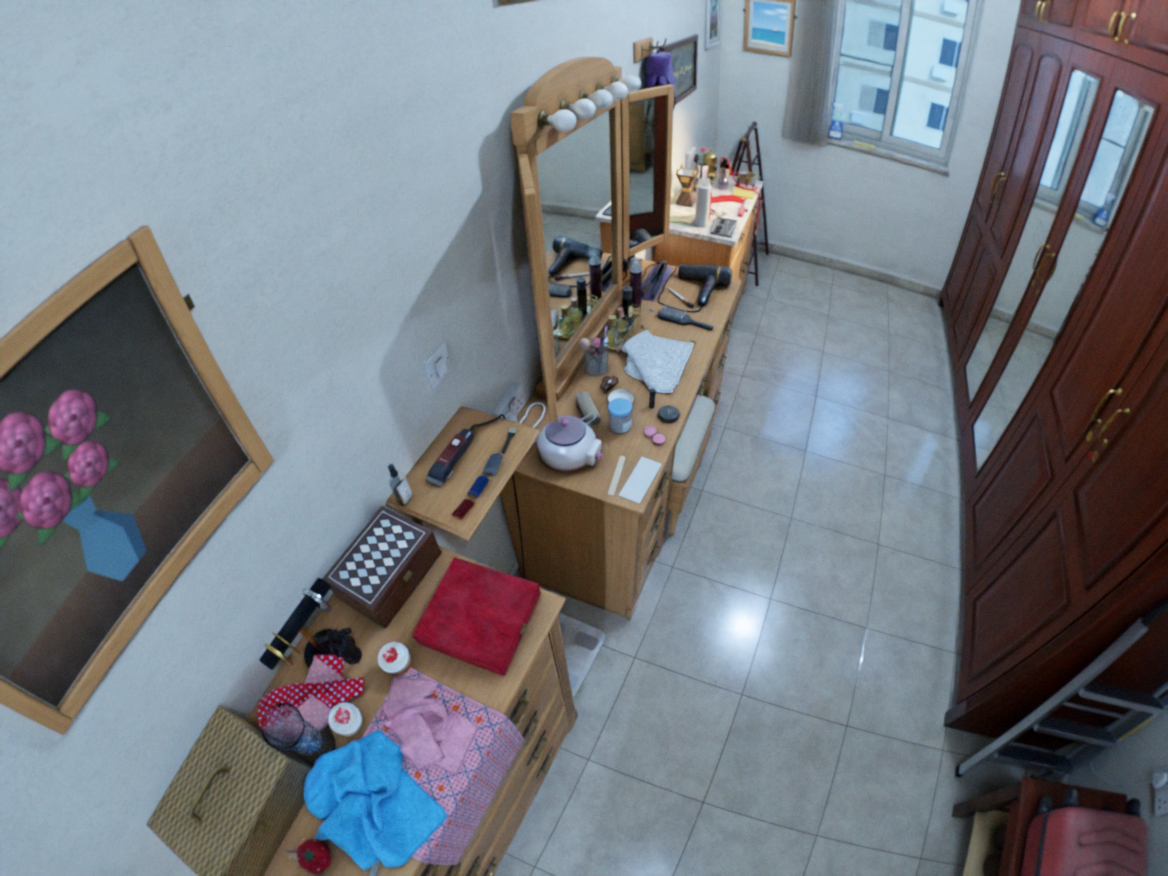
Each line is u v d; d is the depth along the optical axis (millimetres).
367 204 952
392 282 1094
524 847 1547
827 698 1814
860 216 3429
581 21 1404
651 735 1798
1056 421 1475
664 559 2290
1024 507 1602
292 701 963
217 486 802
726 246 2551
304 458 1001
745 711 1824
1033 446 1626
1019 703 1350
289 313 868
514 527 1970
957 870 1269
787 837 1489
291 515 1003
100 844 606
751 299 3538
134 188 532
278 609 1019
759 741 1741
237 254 729
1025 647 1301
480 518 1251
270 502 942
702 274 2268
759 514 2405
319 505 1074
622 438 1735
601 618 2129
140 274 577
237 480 831
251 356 818
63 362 504
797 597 2115
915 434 2656
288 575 1029
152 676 731
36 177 401
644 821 1588
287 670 1041
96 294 524
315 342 946
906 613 2000
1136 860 699
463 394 1493
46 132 389
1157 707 916
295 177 777
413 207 1074
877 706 1760
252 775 767
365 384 1112
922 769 1560
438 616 1083
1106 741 1069
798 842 1470
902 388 2899
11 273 412
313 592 997
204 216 651
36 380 473
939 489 2403
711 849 1497
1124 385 1080
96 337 541
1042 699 1281
